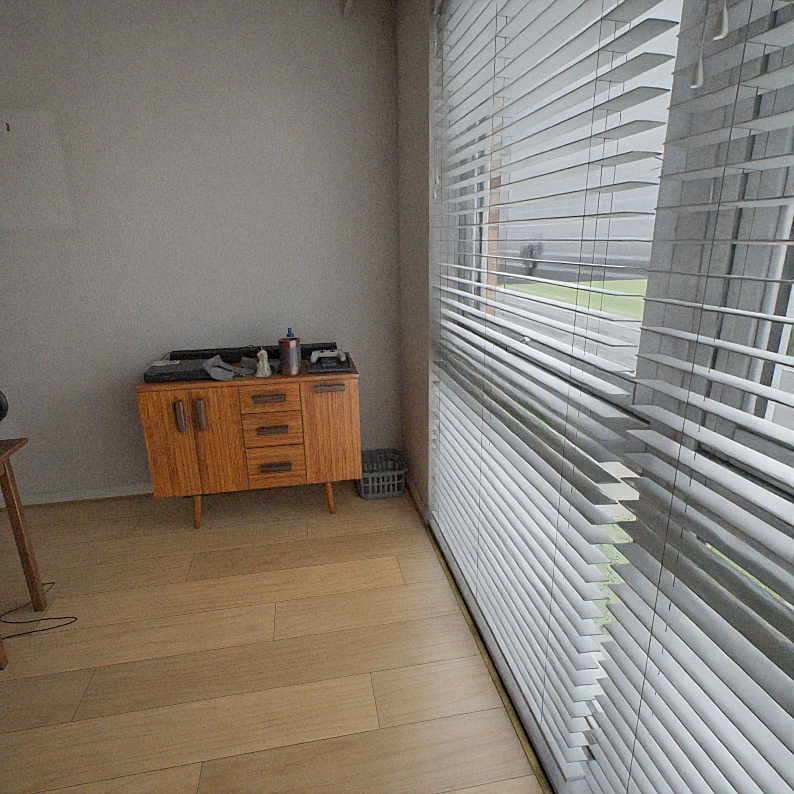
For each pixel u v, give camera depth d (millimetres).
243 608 1851
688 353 857
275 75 2255
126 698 1498
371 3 2243
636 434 837
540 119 1150
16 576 2057
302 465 2306
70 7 2063
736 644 694
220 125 2272
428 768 1284
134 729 1403
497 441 1500
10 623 1804
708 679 743
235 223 2397
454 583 1957
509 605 1462
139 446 2615
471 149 1535
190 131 2258
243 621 1788
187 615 1822
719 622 734
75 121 2174
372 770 1282
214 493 2330
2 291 2306
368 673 1565
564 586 1143
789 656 617
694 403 708
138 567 2096
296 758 1315
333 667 1589
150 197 2304
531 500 1249
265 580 2000
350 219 2483
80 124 2180
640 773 920
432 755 1315
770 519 727
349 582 1979
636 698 916
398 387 2775
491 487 1596
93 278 2357
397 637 1703
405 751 1327
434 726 1393
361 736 1369
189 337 2506
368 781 1256
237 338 2548
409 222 2300
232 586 1969
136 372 2509
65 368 2446
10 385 2424
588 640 1106
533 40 1165
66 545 2260
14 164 2179
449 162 1781
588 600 1035
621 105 858
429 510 2337
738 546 687
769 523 729
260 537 2289
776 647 630
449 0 1658
